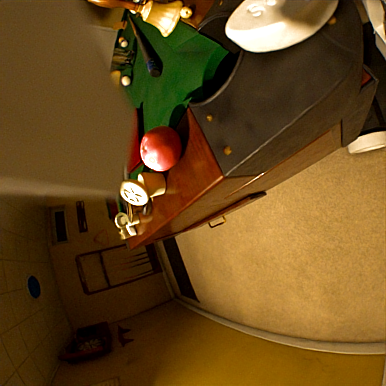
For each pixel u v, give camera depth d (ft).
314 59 0.172
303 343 1.994
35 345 1.855
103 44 5.108
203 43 0.496
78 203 8.114
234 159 0.419
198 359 2.874
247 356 2.458
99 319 6.070
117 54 1.439
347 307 1.478
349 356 0.929
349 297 1.492
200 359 2.856
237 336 3.450
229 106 0.394
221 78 1.070
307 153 0.669
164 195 0.890
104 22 3.916
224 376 2.013
